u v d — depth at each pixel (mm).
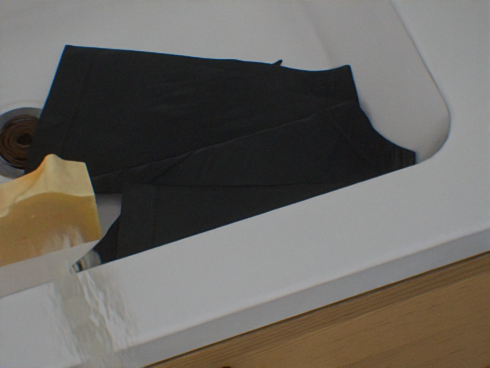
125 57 953
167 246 746
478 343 934
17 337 716
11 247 849
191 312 724
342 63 932
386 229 752
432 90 814
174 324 721
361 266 741
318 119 905
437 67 811
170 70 947
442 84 805
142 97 934
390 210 758
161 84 941
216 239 748
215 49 960
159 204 879
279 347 802
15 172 903
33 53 958
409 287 795
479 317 888
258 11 978
